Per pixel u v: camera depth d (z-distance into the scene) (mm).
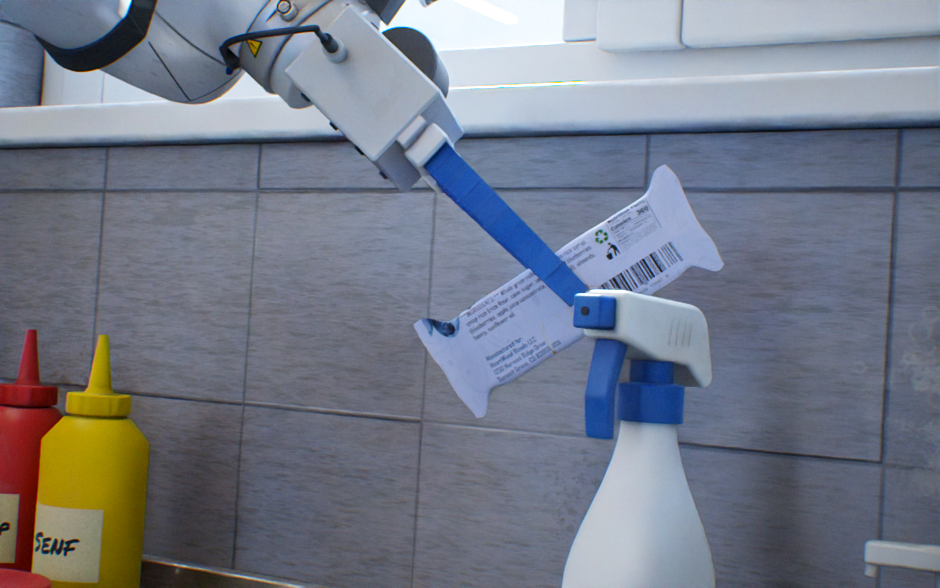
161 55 781
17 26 1269
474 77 1052
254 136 1022
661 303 700
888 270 803
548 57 1021
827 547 811
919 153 799
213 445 1046
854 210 815
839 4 892
